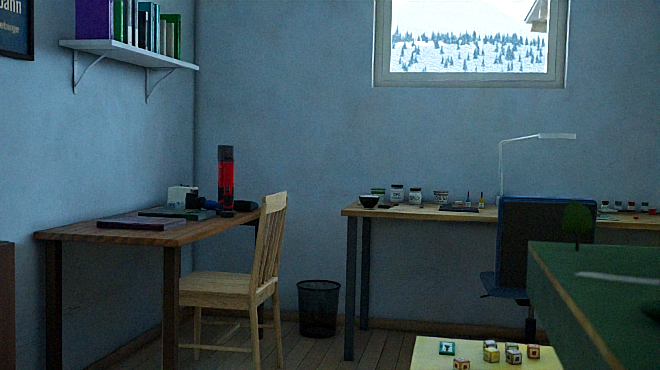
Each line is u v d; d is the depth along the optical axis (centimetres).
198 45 401.7
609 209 342.5
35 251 255.4
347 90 385.6
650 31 351.7
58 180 268.6
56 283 255.4
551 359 188.0
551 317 101.3
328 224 393.0
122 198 321.1
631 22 353.3
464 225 377.4
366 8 380.4
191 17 395.3
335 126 388.3
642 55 353.2
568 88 361.6
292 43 390.2
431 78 383.5
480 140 372.6
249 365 319.5
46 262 254.8
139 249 340.6
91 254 295.3
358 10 381.3
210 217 310.8
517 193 370.5
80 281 287.3
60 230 256.3
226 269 407.4
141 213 302.0
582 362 76.8
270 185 398.4
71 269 280.2
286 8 389.5
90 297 295.8
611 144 359.2
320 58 387.5
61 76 267.9
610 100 357.8
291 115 393.1
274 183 397.9
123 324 326.8
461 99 373.2
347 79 385.2
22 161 245.7
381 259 388.1
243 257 404.8
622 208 360.2
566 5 367.5
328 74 387.2
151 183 351.3
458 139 374.9
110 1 261.6
